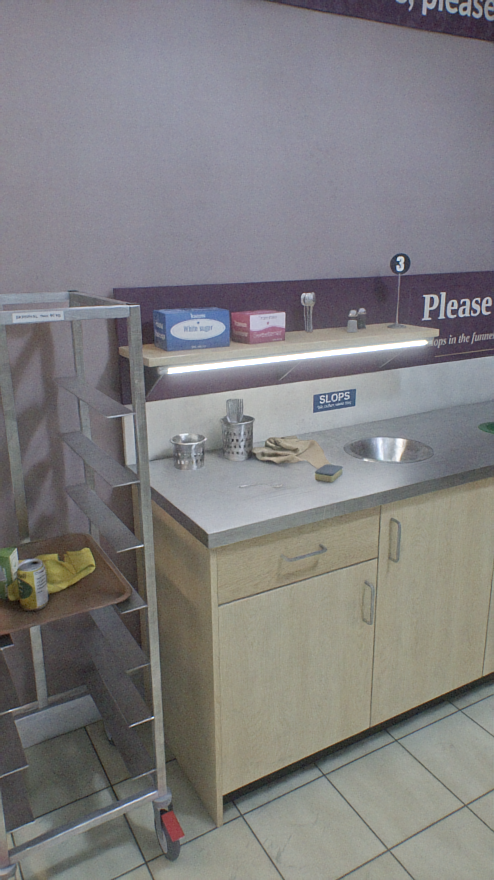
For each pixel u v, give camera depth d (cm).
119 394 208.4
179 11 189.0
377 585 198.9
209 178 205.4
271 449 224.6
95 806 198.3
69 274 191.7
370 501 185.2
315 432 244.9
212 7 193.2
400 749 218.7
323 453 219.8
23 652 214.4
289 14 205.3
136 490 210.1
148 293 200.3
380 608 202.1
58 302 192.1
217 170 206.1
